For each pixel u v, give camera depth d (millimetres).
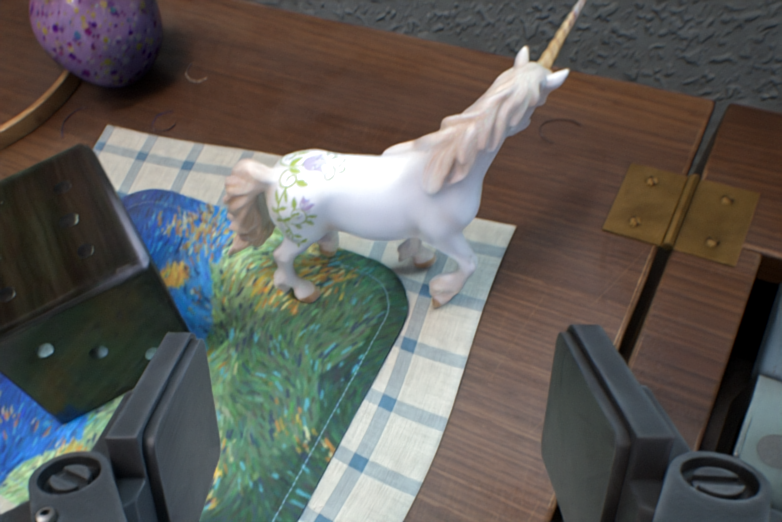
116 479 107
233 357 304
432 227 254
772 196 304
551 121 344
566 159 332
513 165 335
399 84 372
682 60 384
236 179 257
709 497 87
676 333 281
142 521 106
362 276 314
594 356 115
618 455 98
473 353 292
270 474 276
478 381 285
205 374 137
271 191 255
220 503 274
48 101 397
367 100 370
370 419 284
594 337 121
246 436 286
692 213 305
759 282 407
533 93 223
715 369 272
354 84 378
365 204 250
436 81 369
